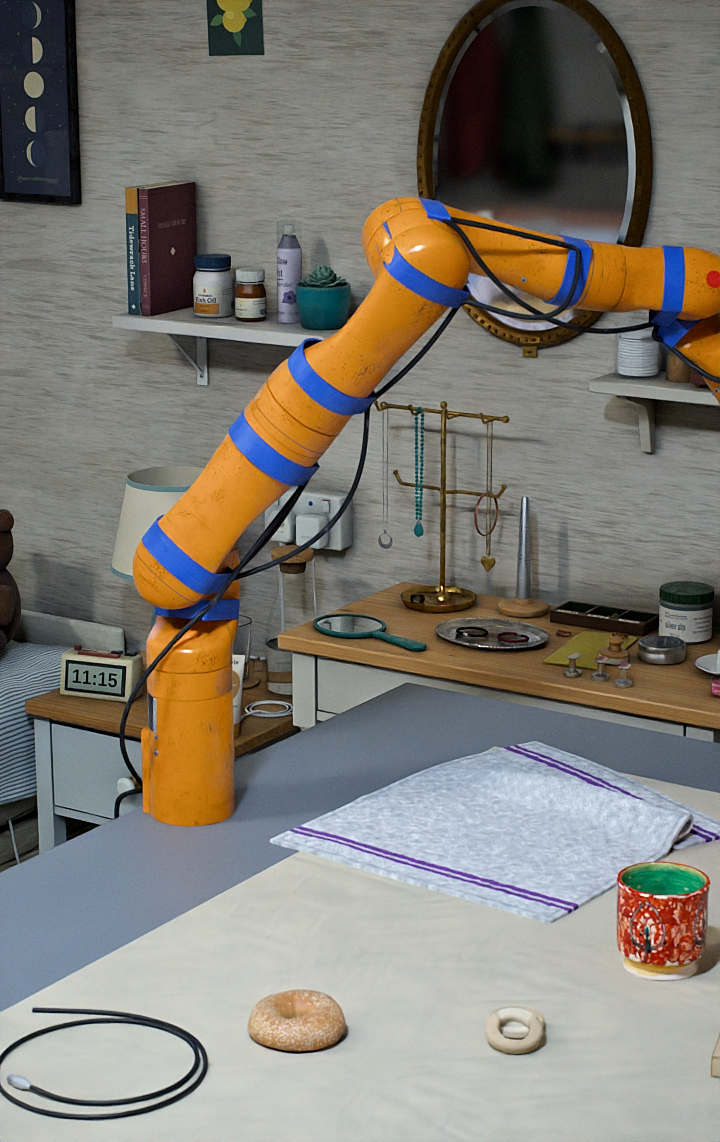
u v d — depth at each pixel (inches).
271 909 92.39
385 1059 80.04
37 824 153.71
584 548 140.95
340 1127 75.49
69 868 96.60
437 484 145.48
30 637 163.43
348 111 142.99
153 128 151.00
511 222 138.29
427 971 86.83
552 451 140.65
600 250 95.13
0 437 163.74
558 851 97.74
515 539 143.37
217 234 150.16
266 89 145.78
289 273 143.79
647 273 95.59
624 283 95.29
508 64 136.13
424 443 145.33
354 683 134.72
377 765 108.49
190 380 153.86
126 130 152.17
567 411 139.51
